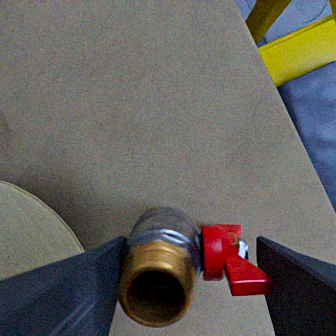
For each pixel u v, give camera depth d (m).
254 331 0.153
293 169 0.131
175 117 0.126
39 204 0.123
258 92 0.123
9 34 0.118
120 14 0.116
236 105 0.124
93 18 0.116
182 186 0.133
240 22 0.116
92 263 0.075
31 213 0.123
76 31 0.117
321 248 0.141
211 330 0.153
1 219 0.124
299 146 0.129
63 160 0.131
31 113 0.125
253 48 0.119
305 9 0.789
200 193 0.134
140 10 0.115
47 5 0.115
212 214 0.137
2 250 0.128
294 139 0.128
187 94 0.123
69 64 0.120
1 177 0.133
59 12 0.116
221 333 0.154
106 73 0.121
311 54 0.616
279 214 0.137
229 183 0.133
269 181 0.133
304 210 0.136
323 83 0.535
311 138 0.560
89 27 0.117
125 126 0.127
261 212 0.137
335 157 0.570
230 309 0.150
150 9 0.115
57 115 0.126
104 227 0.139
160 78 0.122
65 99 0.124
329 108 0.546
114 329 0.153
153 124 0.127
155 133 0.127
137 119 0.126
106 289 0.085
